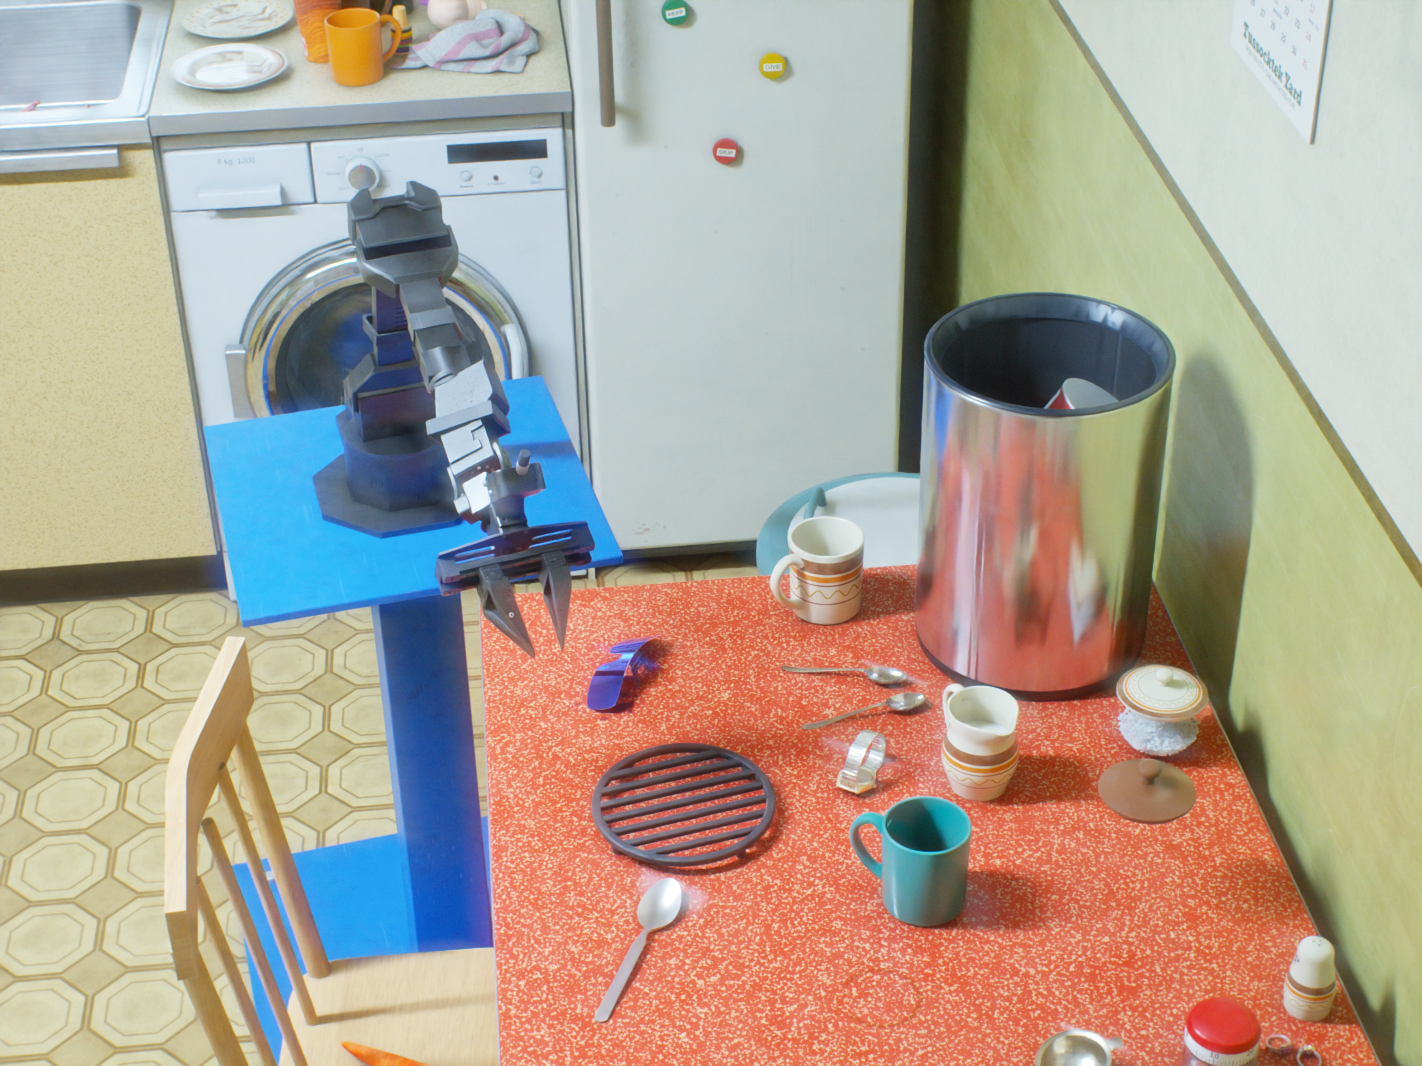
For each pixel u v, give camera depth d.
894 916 2.159
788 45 3.398
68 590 3.910
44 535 3.756
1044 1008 2.063
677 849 2.224
